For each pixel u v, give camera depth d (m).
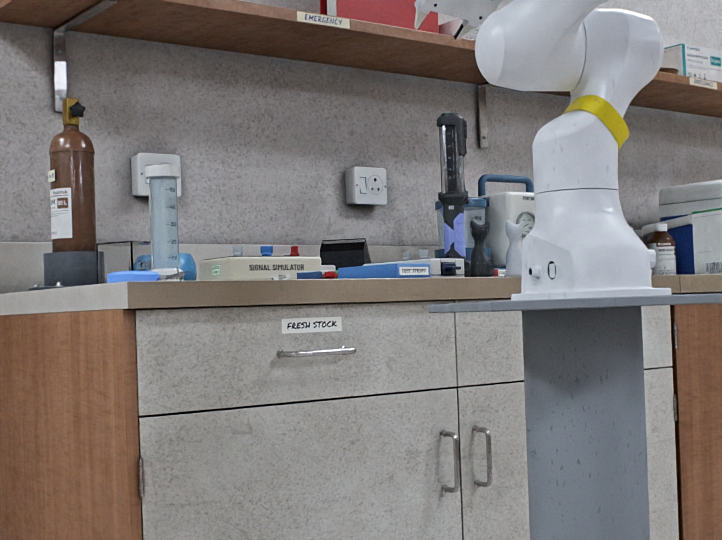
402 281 1.911
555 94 3.037
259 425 1.746
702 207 3.028
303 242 2.523
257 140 2.458
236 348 1.727
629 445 1.387
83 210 1.994
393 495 1.905
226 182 2.405
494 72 1.424
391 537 1.899
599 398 1.377
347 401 1.854
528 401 1.438
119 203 2.249
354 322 1.869
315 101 2.559
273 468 1.759
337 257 2.362
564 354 1.387
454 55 2.528
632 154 3.254
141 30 2.208
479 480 2.028
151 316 1.640
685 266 3.082
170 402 1.653
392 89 2.702
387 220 2.676
